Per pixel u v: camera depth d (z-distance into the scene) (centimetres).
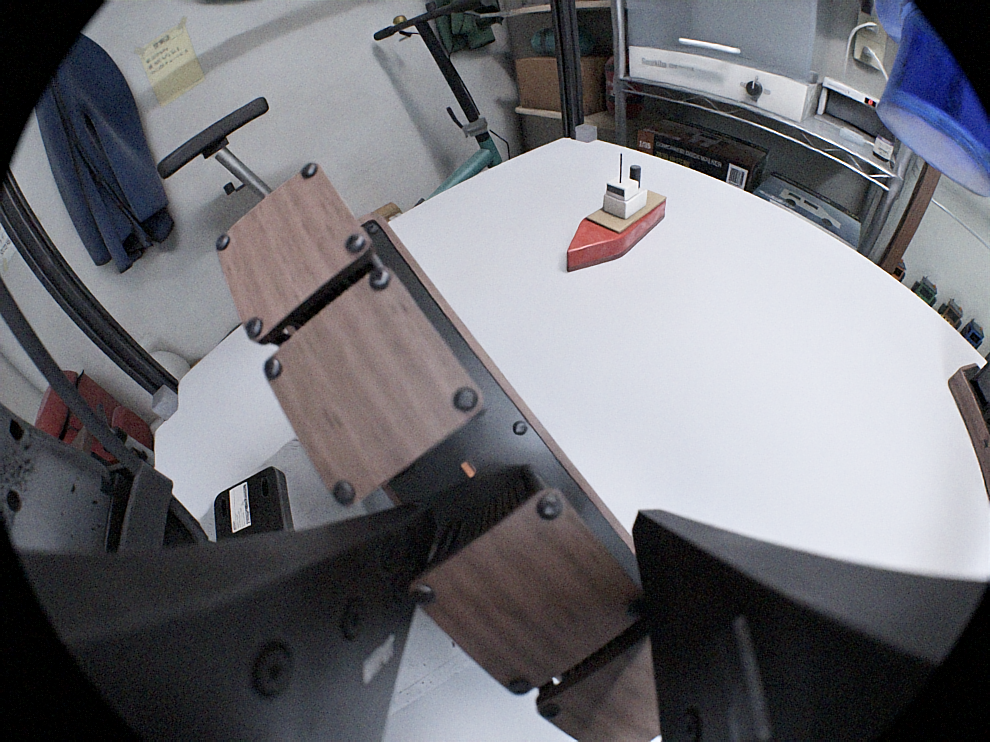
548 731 11.5
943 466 13.0
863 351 21.7
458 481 12.5
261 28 52.0
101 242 44.7
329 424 7.2
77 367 54.9
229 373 32.0
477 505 12.4
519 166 50.0
